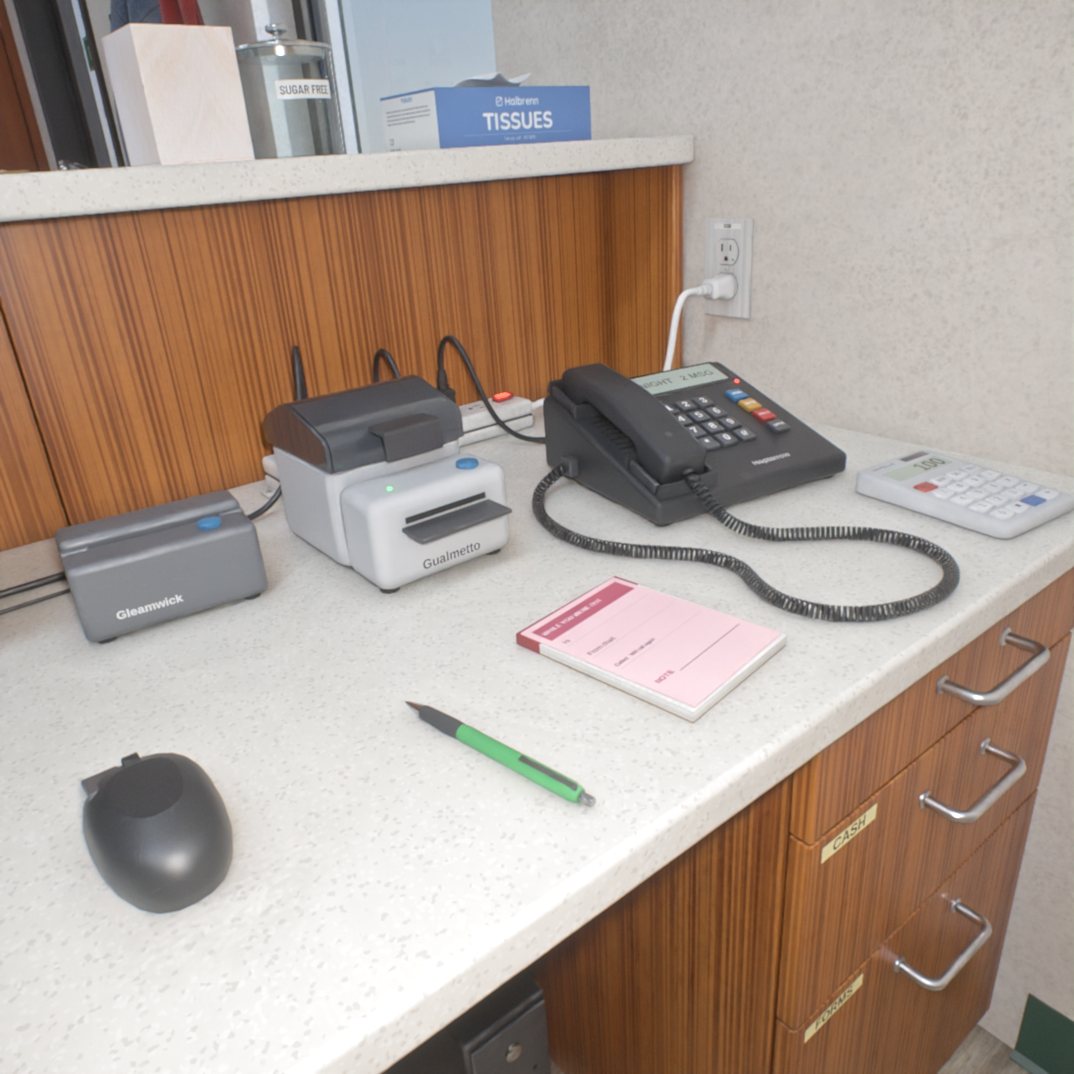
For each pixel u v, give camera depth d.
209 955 0.353
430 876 0.384
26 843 0.421
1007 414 0.816
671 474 0.713
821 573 0.628
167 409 0.833
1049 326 0.764
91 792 0.403
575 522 0.747
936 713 0.655
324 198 0.871
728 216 1.000
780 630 0.558
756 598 0.600
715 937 0.701
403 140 0.942
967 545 0.654
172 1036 0.320
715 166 0.994
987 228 0.781
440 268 0.976
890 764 0.627
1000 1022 1.040
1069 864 0.906
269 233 0.846
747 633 0.540
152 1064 0.311
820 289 0.934
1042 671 0.786
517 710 0.496
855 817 0.615
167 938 0.362
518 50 1.195
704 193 1.018
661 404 0.758
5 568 0.738
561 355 1.124
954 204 0.797
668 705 0.482
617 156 0.913
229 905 0.376
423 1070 0.909
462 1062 0.788
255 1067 0.307
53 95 3.467
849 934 0.672
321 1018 0.323
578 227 1.082
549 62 1.154
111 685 0.551
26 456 0.769
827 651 0.531
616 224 1.093
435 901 0.371
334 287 0.904
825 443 0.804
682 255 1.043
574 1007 0.963
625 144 0.915
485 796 0.430
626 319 1.131
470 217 0.982
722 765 0.440
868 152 0.846
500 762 0.448
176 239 0.795
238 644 0.589
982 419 0.837
